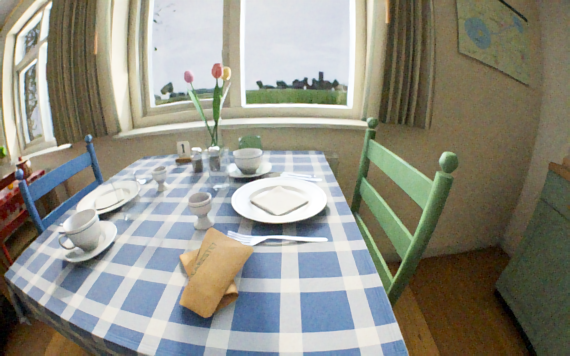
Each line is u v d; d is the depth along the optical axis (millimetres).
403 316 977
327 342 219
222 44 958
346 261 342
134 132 951
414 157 1044
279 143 1010
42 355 426
